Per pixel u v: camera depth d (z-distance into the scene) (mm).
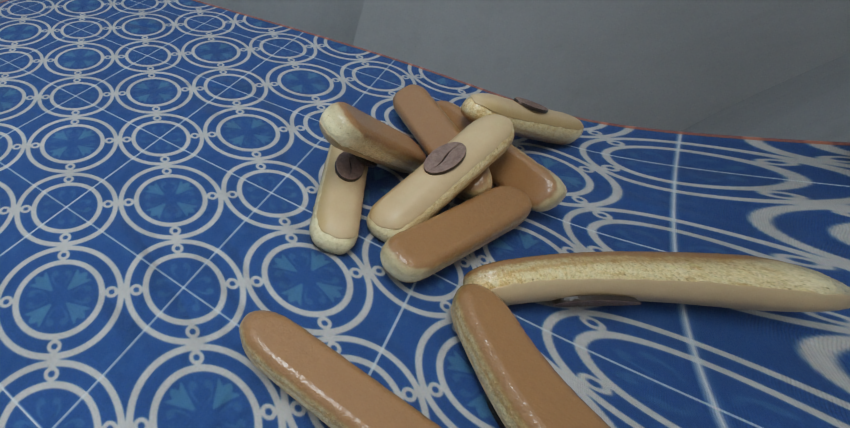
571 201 347
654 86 1174
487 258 308
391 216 307
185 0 664
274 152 398
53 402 243
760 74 1125
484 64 1352
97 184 370
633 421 237
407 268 275
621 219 334
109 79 498
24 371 256
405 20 1449
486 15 1283
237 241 323
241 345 266
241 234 328
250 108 450
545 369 222
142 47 554
